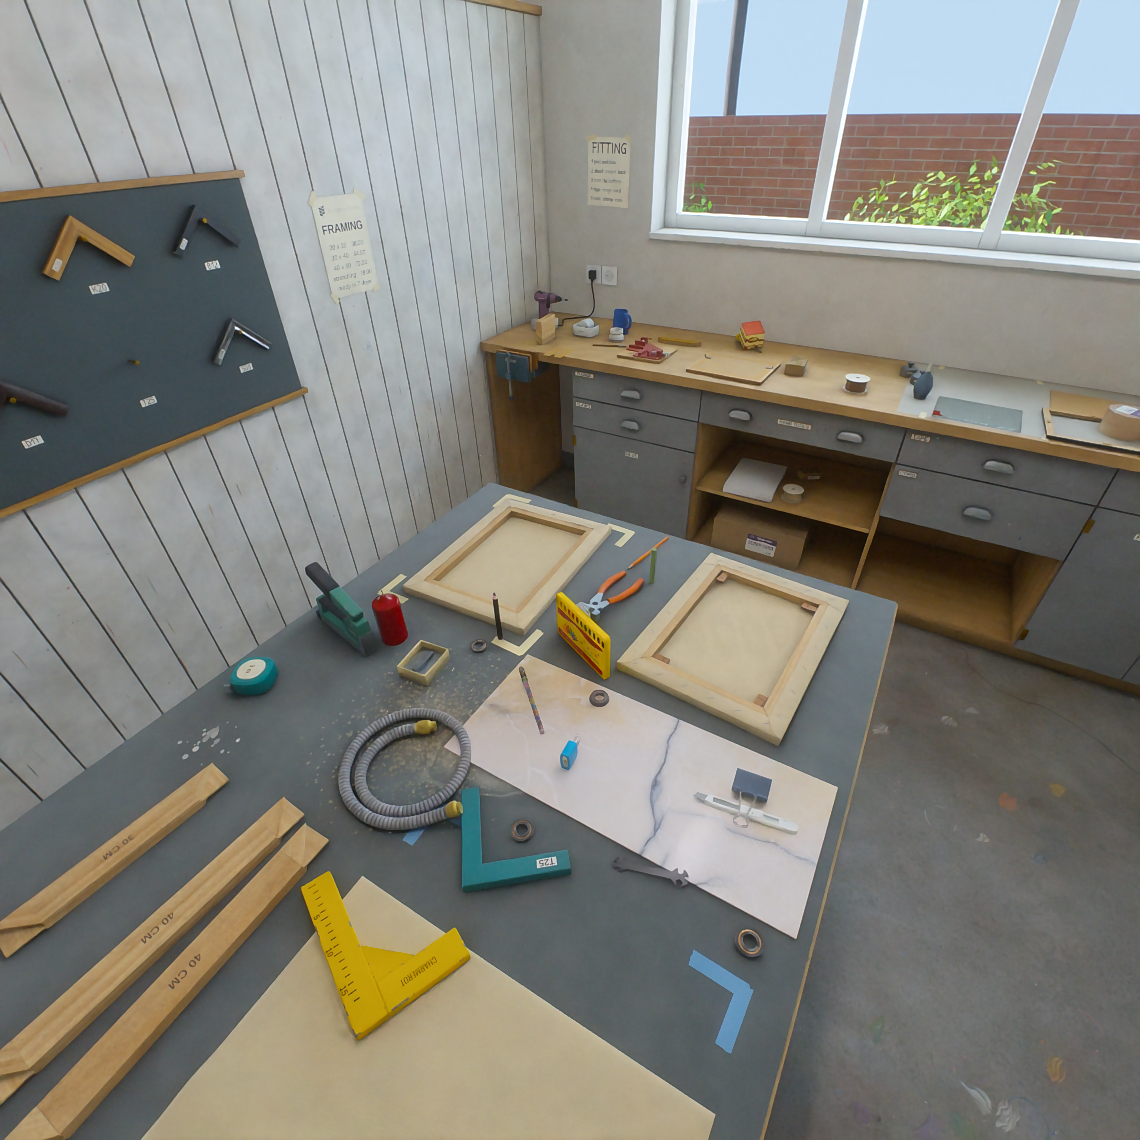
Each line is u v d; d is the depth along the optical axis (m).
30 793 1.613
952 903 1.567
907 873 1.635
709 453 2.615
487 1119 0.578
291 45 1.616
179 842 0.815
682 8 2.245
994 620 2.308
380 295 2.137
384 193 2.021
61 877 0.758
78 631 1.603
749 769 0.890
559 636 1.133
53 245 1.300
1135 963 1.437
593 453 2.731
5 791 1.557
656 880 0.765
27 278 1.282
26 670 1.521
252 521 1.967
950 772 1.885
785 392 2.117
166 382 1.596
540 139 2.616
